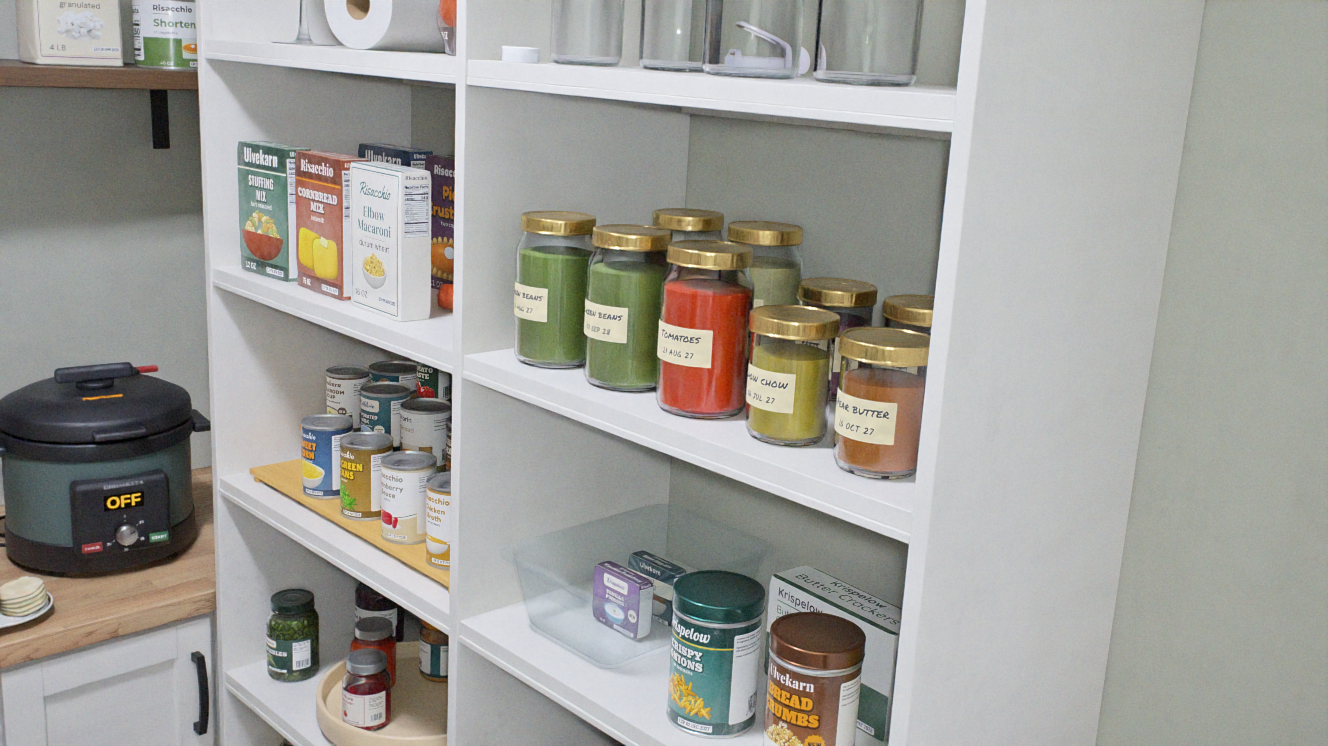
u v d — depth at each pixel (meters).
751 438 1.254
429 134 2.141
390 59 1.554
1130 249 1.198
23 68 2.050
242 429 2.077
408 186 1.639
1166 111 1.189
